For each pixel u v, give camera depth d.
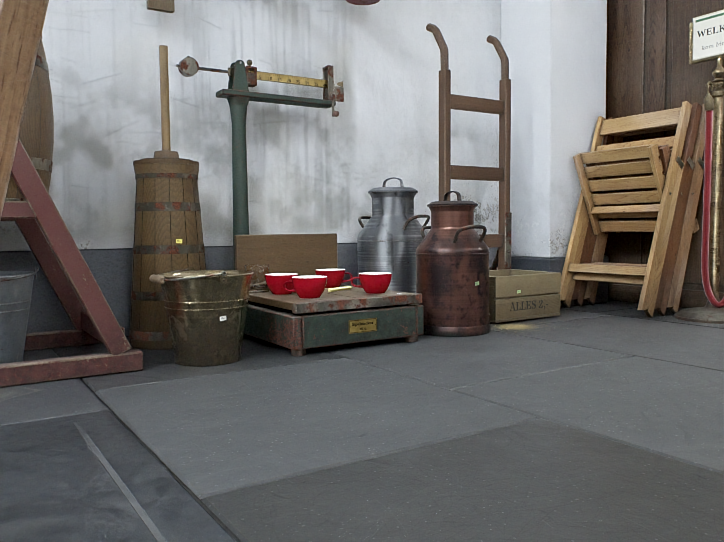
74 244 1.600
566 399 1.376
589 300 2.983
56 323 2.111
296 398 1.407
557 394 1.417
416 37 2.818
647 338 2.107
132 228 2.222
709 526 0.792
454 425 1.205
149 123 2.237
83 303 1.620
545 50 2.854
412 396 1.414
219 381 1.573
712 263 2.500
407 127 2.815
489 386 1.494
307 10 2.536
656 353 1.859
